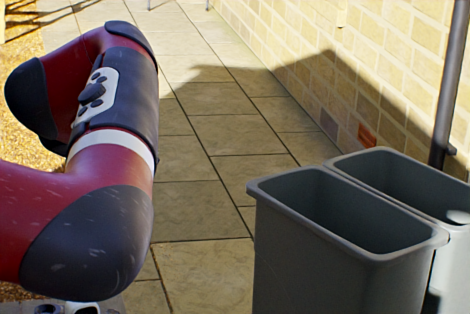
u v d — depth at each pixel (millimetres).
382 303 2200
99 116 920
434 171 2616
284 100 5774
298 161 4873
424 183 2653
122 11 7556
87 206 776
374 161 2738
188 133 5136
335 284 2248
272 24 6224
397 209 2368
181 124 5258
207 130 5199
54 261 761
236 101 5691
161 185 4475
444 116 3688
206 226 4106
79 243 763
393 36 4320
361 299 2191
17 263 765
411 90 4151
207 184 4523
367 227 2469
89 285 775
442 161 3772
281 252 2392
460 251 2338
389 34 4364
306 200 2600
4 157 4667
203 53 6602
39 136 1275
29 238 759
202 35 7051
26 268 764
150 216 839
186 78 6042
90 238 766
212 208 4279
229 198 4392
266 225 2425
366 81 4657
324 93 5268
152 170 911
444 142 3736
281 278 2416
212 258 3844
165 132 5127
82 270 767
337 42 5040
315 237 2267
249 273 3749
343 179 2511
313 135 5241
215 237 4015
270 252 2434
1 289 3512
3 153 4712
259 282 2519
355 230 2507
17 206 760
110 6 7685
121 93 962
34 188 773
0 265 767
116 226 780
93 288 778
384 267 2112
